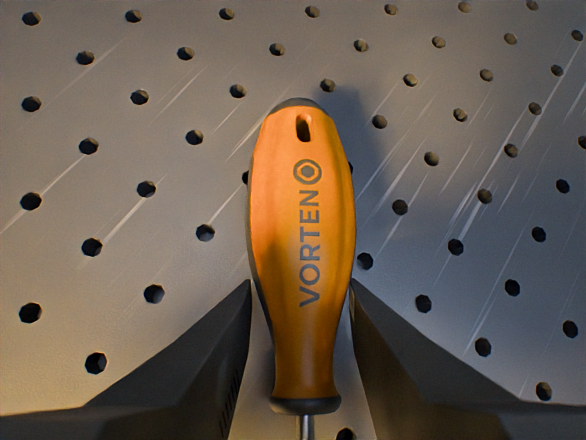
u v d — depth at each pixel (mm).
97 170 136
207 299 130
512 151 168
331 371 108
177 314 127
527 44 182
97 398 70
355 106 159
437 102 166
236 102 152
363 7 174
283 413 102
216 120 148
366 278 140
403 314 138
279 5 167
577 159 168
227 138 147
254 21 163
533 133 169
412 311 139
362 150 154
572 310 148
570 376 141
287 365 105
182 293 129
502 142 165
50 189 132
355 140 155
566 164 167
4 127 136
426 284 143
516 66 177
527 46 182
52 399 116
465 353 138
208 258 134
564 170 166
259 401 124
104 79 146
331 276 108
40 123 138
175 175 140
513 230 154
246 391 124
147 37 154
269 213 111
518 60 179
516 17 186
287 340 106
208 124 147
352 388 129
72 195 133
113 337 123
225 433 97
